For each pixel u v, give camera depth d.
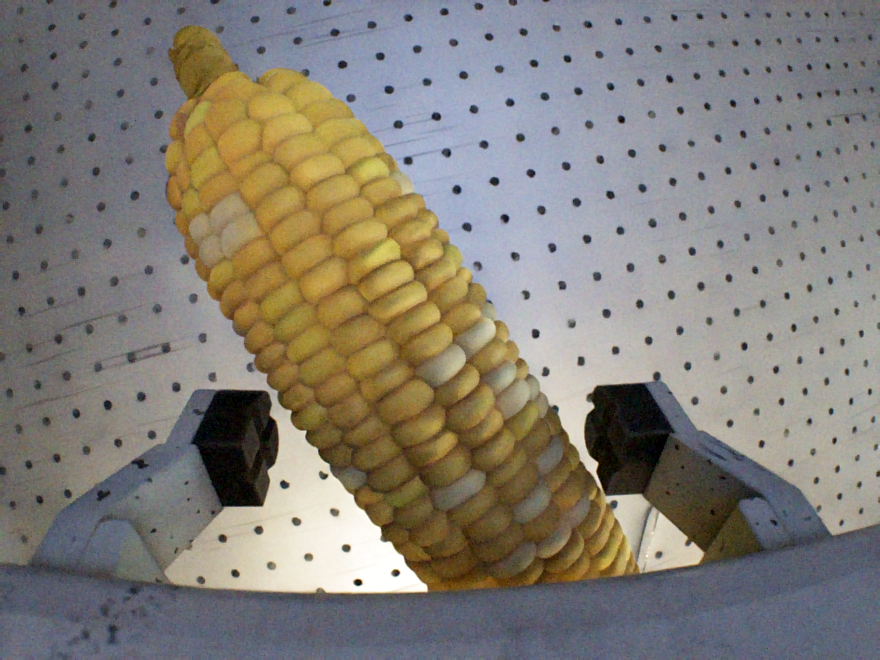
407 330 0.075
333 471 0.089
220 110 0.074
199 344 0.272
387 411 0.074
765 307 0.309
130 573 0.057
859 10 0.329
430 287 0.080
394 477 0.075
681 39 0.308
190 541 0.078
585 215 0.297
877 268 0.322
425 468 0.076
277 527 0.275
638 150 0.302
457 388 0.076
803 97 0.318
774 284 0.311
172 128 0.082
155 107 0.272
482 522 0.076
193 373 0.272
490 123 0.292
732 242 0.307
